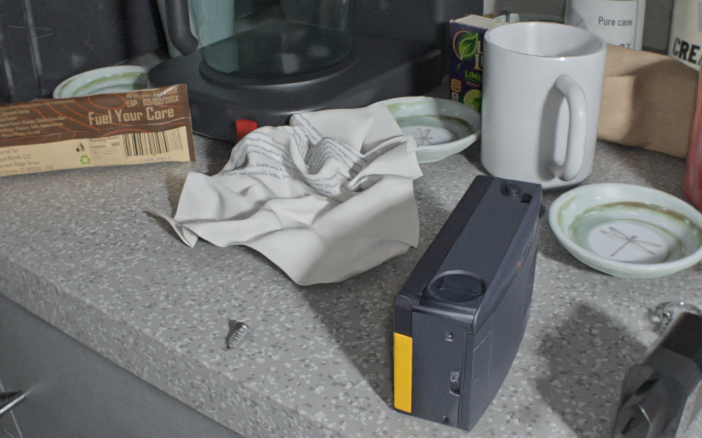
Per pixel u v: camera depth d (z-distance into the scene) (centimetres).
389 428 33.3
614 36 65.8
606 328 38.4
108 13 70.5
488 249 33.1
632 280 41.9
